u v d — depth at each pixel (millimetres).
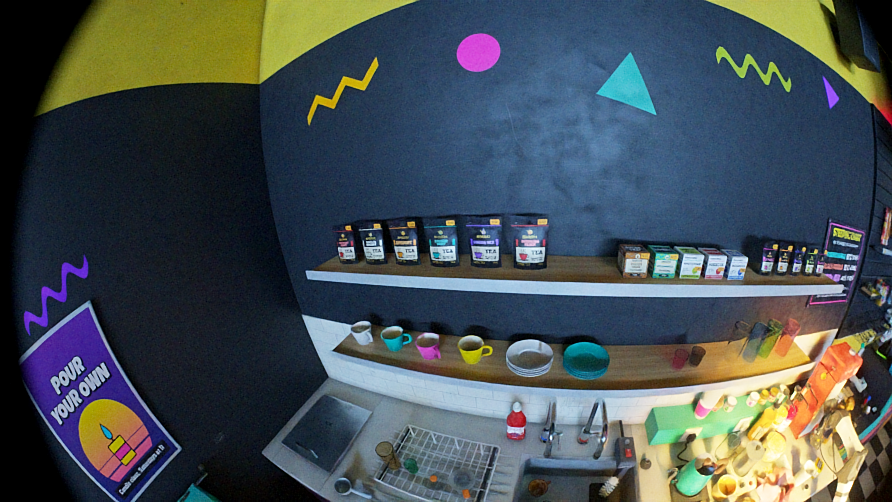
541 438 914
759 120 381
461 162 699
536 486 832
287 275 1079
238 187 778
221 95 583
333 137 763
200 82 465
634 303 714
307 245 976
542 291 571
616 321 752
